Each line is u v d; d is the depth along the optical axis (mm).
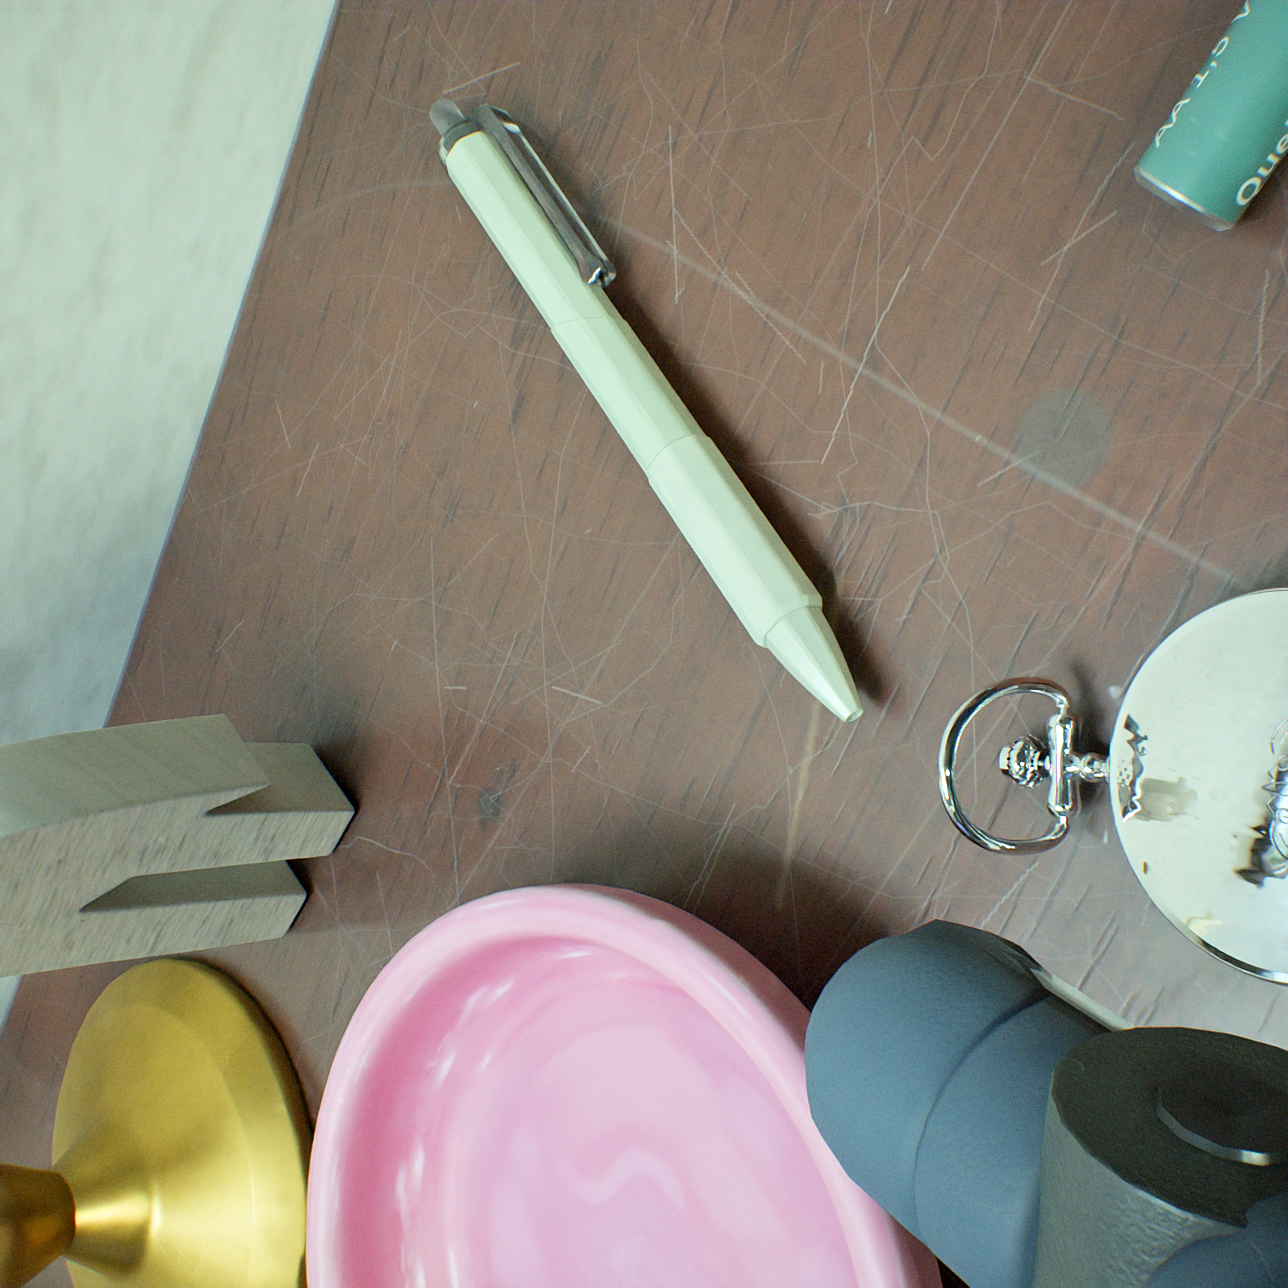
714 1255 253
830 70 253
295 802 314
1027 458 230
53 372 352
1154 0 219
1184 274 215
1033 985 99
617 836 280
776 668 258
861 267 248
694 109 271
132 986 363
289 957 339
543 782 291
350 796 327
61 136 328
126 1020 357
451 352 309
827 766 251
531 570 294
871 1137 98
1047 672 227
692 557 269
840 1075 101
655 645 274
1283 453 207
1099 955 222
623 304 280
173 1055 344
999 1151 91
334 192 332
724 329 266
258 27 343
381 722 321
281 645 342
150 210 348
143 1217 336
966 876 235
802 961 254
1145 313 219
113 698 385
